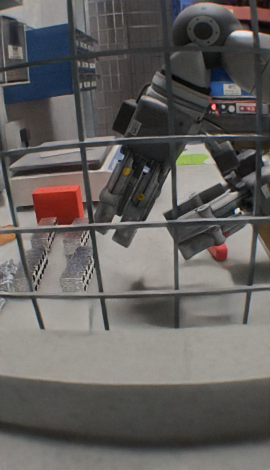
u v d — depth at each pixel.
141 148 0.339
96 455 0.133
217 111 1.350
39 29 0.828
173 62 0.301
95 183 0.715
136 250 0.551
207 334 0.209
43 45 0.849
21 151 0.191
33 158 0.765
